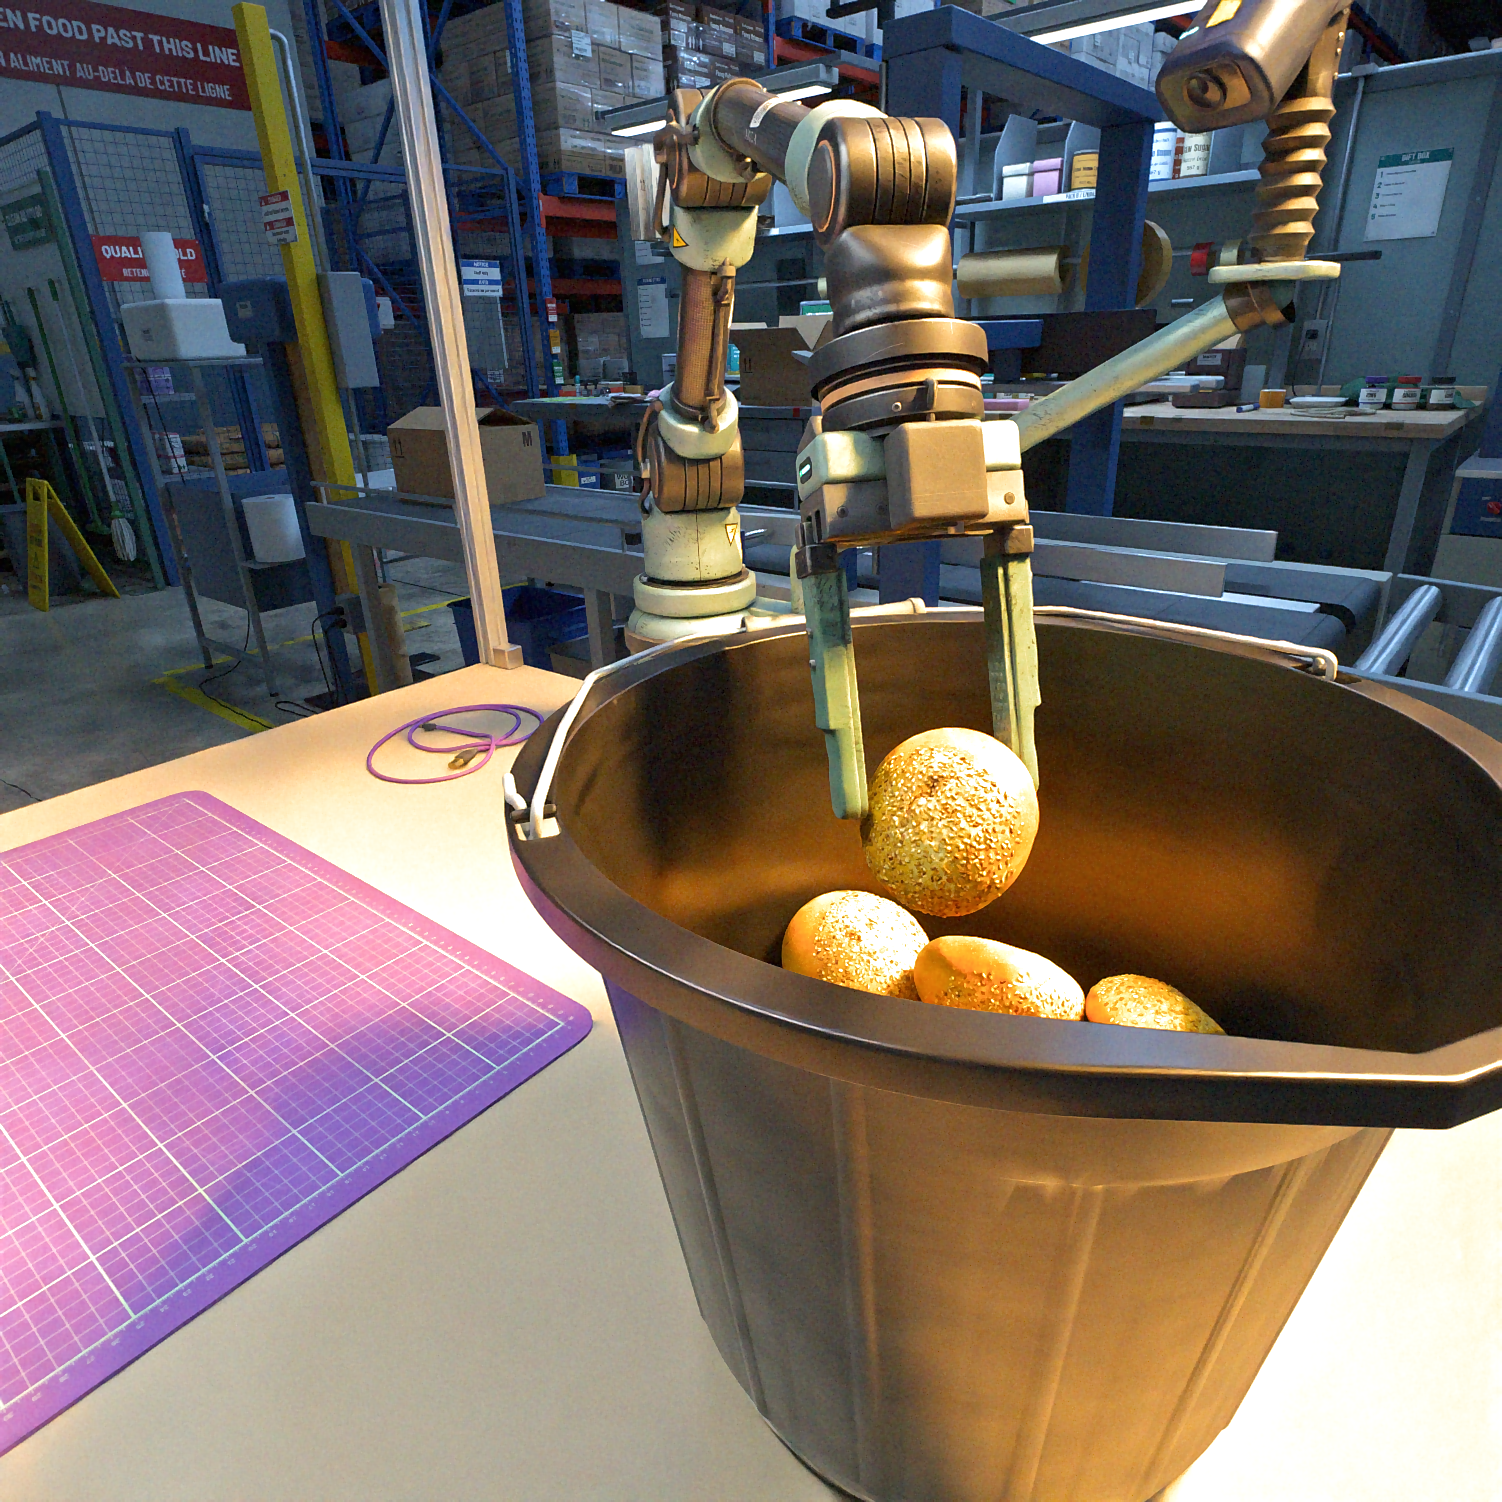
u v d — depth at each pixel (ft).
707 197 2.013
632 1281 1.454
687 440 2.549
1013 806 1.200
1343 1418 1.240
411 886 2.542
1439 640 8.541
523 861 0.880
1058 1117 0.702
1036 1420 0.927
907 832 1.229
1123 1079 0.607
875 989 1.470
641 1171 1.646
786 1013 0.669
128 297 22.379
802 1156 0.823
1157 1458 1.016
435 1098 1.810
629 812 1.301
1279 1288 0.914
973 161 11.786
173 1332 1.399
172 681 12.162
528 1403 1.292
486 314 22.112
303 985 2.146
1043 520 5.941
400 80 3.437
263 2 23.076
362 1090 1.836
